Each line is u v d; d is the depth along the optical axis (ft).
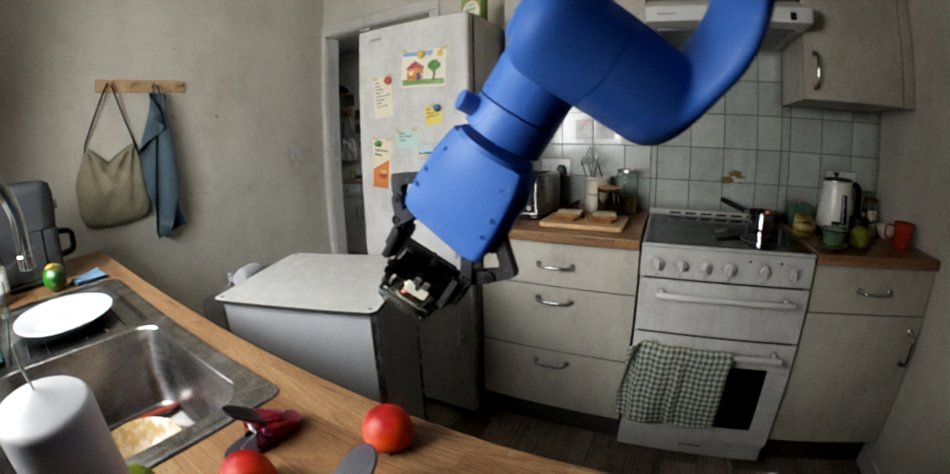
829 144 4.451
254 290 3.031
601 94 0.757
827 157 4.494
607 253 4.365
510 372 5.200
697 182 5.435
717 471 3.931
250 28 6.487
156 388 1.992
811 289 3.393
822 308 3.351
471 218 1.146
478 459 1.224
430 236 5.219
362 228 13.442
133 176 4.699
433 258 1.352
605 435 4.933
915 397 2.549
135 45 4.564
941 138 2.595
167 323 2.058
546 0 0.663
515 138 1.026
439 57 4.723
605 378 4.606
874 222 3.955
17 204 0.961
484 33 4.916
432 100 4.867
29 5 2.818
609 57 0.703
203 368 1.702
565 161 6.257
